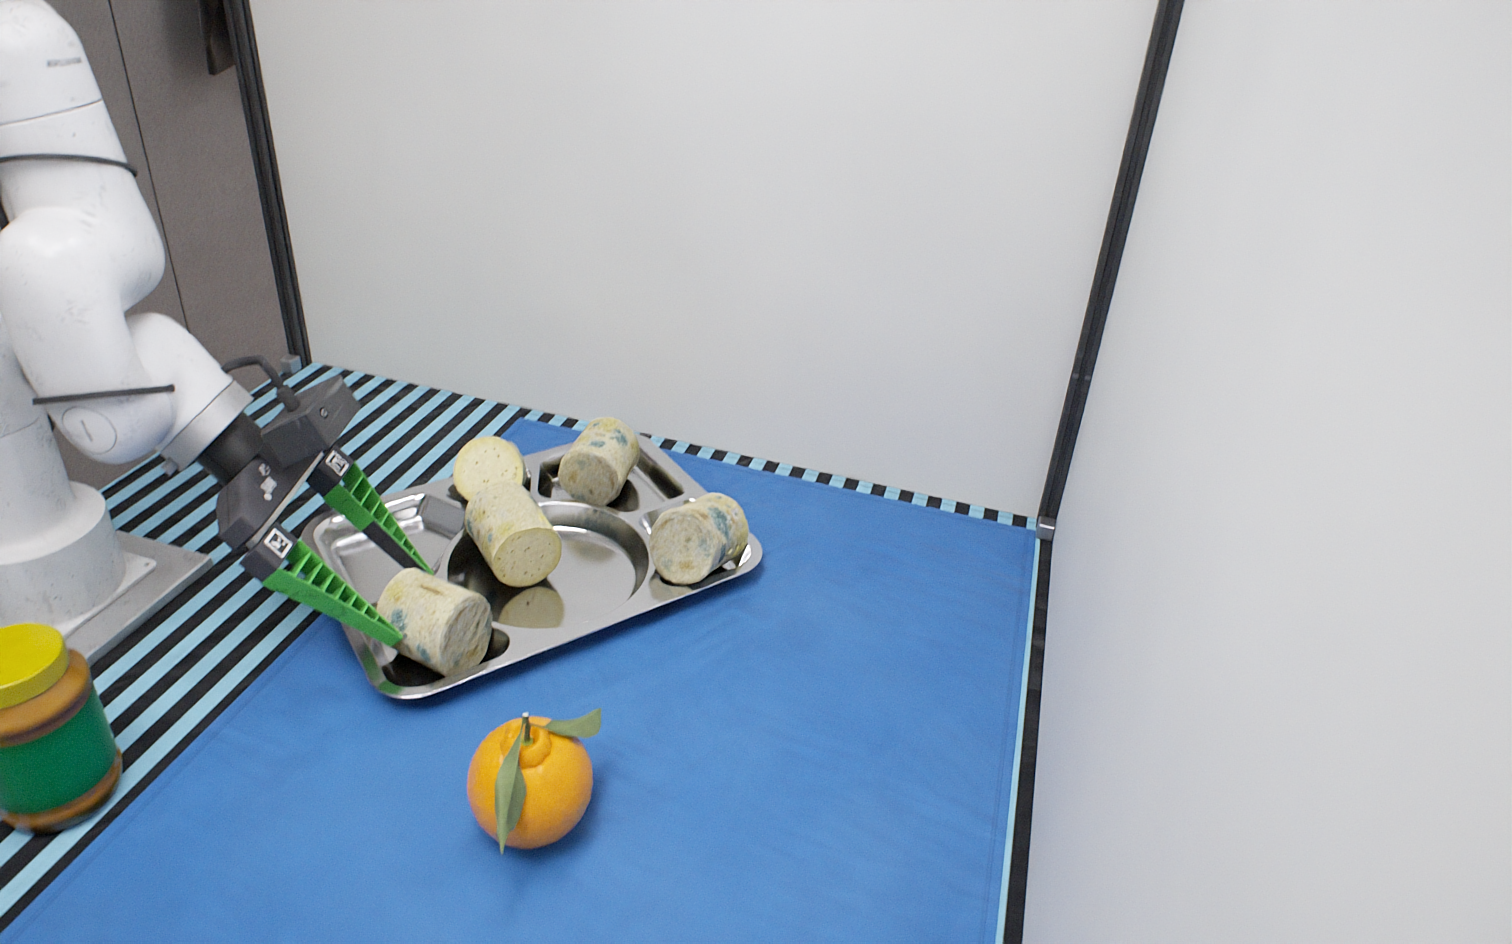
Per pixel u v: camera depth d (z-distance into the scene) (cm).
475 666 85.2
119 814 73.6
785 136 101.4
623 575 100.5
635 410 122.6
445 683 83.4
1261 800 27.8
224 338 217.4
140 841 71.8
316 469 86.1
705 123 103.1
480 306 121.9
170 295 200.8
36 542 84.6
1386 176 27.6
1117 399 77.9
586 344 120.1
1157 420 57.6
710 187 106.3
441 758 80.0
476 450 100.6
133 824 72.9
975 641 95.7
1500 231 20.3
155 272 73.4
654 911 70.0
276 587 77.8
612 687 87.7
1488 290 20.3
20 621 85.4
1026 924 69.6
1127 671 51.5
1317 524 27.7
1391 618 21.9
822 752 83.1
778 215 105.6
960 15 91.4
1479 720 17.5
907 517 112.3
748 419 118.6
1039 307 102.2
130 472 110.1
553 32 103.1
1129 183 92.6
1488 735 17.1
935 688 90.1
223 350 217.8
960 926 70.5
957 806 79.3
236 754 78.9
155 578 93.8
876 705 87.9
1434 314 22.7
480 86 108.2
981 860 75.2
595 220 112.0
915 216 101.5
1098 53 89.6
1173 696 40.5
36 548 84.3
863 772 81.6
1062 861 59.8
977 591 102.1
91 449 71.3
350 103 113.8
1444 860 17.7
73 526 87.0
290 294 127.1
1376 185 28.2
